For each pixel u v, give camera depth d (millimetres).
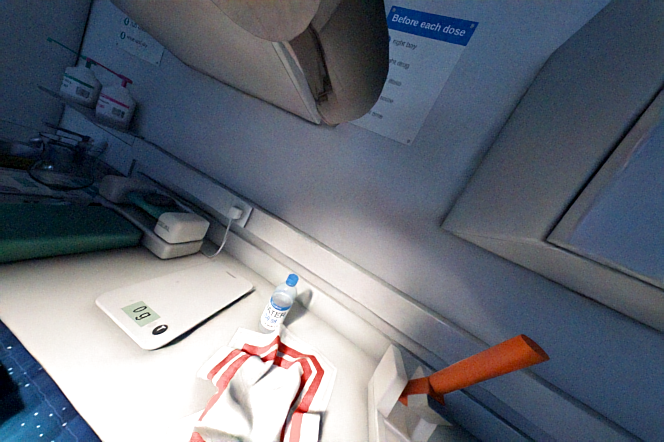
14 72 691
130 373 232
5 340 216
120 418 200
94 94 701
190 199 636
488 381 365
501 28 403
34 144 603
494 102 405
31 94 733
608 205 160
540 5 388
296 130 531
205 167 619
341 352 417
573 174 190
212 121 611
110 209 443
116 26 722
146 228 436
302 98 401
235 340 324
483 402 410
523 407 352
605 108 199
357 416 311
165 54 662
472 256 413
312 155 517
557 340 377
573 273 240
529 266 339
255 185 568
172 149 657
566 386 375
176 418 216
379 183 467
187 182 574
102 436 187
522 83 393
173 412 219
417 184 443
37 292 268
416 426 291
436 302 432
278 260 542
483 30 412
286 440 240
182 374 252
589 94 228
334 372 361
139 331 262
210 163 614
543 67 370
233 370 249
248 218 511
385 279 463
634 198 156
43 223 327
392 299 411
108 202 466
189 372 257
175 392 234
